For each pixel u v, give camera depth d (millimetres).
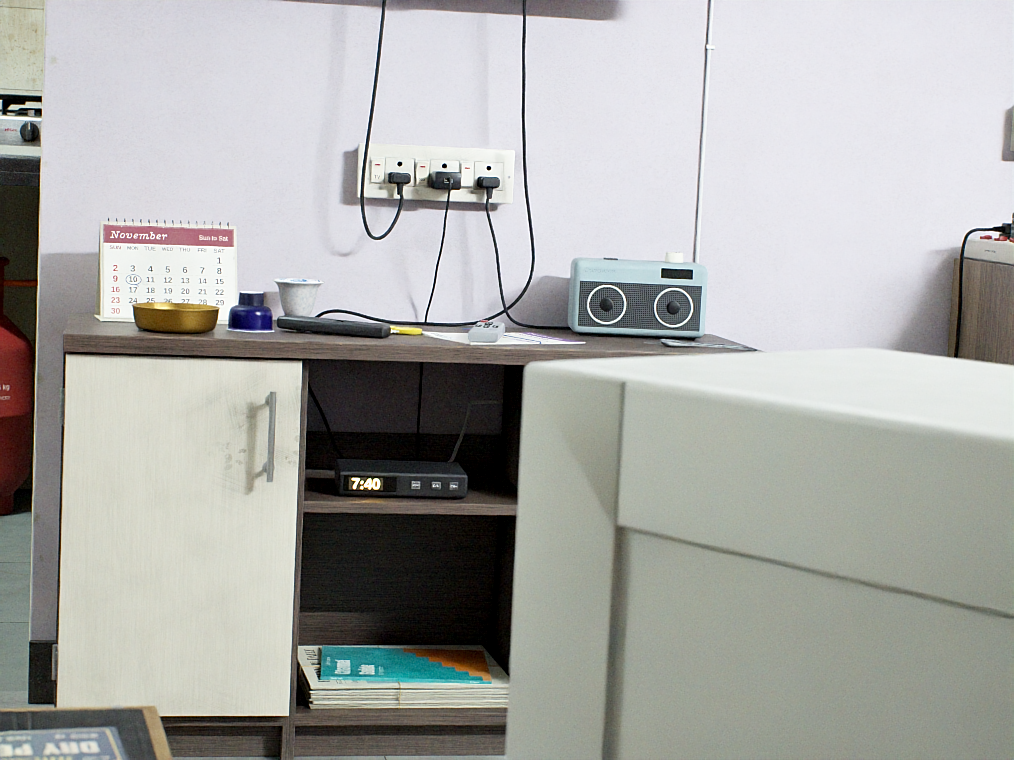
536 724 1309
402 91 3273
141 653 2941
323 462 3293
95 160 3201
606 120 3337
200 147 3227
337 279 3288
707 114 3366
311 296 3177
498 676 3141
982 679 1065
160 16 3194
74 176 3198
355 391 3313
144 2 3187
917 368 1393
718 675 1201
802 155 3402
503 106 3305
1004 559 1045
